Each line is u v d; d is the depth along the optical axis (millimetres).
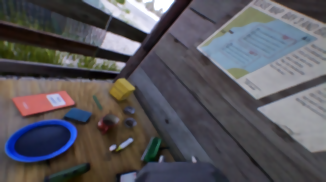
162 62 765
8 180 326
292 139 388
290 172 404
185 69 654
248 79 456
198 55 586
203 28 574
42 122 449
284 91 394
